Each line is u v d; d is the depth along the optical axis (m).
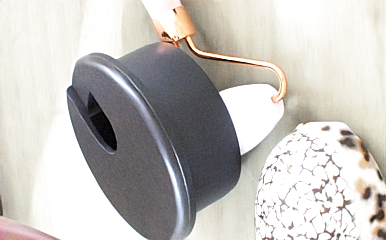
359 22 0.271
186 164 0.267
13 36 0.355
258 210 0.273
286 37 0.286
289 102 0.291
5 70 0.362
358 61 0.274
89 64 0.280
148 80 0.276
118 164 0.294
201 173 0.277
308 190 0.263
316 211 0.262
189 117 0.274
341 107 0.281
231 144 0.280
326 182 0.263
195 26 0.305
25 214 0.375
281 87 0.279
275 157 0.272
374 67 0.272
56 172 0.359
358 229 0.264
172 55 0.284
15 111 0.364
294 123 0.292
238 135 0.283
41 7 0.343
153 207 0.286
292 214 0.263
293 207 0.263
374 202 0.267
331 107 0.283
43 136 0.358
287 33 0.286
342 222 0.263
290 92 0.290
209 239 0.323
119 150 0.288
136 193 0.292
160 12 0.293
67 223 0.362
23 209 0.375
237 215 0.313
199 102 0.276
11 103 0.364
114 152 0.294
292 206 0.263
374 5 0.267
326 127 0.275
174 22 0.292
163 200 0.278
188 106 0.274
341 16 0.274
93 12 0.329
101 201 0.348
